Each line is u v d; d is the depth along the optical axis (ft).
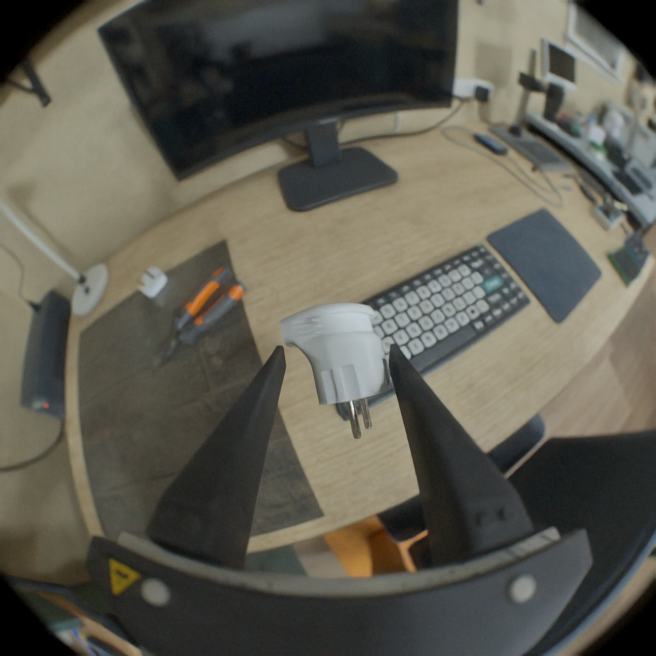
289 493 0.872
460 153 1.593
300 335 0.416
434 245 1.243
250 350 1.129
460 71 1.359
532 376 0.919
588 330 0.939
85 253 1.538
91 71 0.495
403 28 0.666
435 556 0.168
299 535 0.801
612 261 1.043
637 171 1.216
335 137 1.391
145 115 0.717
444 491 0.181
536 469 1.199
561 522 0.631
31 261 1.180
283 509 0.847
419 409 0.275
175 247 1.501
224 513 0.164
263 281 1.275
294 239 1.363
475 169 1.495
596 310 0.970
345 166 1.533
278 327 1.162
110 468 0.954
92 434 1.041
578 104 1.605
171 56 0.527
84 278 1.465
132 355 1.208
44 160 0.731
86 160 0.983
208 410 1.040
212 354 1.145
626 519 0.308
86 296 1.404
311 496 0.860
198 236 1.503
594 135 1.409
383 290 1.172
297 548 2.621
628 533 0.247
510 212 1.297
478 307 1.031
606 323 0.929
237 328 1.181
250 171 1.786
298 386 1.045
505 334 1.012
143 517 0.844
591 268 1.059
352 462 0.902
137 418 1.057
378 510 0.814
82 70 0.442
